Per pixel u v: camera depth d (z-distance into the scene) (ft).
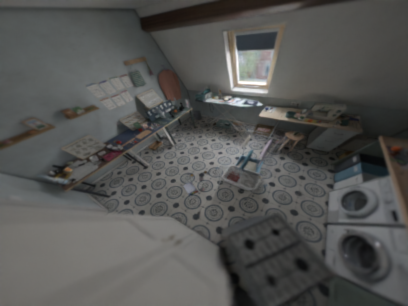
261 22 4.507
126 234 2.144
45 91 4.695
